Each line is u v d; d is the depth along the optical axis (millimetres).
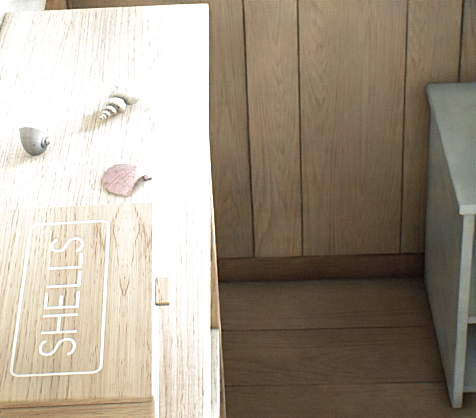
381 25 2458
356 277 2769
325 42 2483
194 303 1281
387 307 2692
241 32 2481
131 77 1656
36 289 1233
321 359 2578
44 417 1118
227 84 2543
